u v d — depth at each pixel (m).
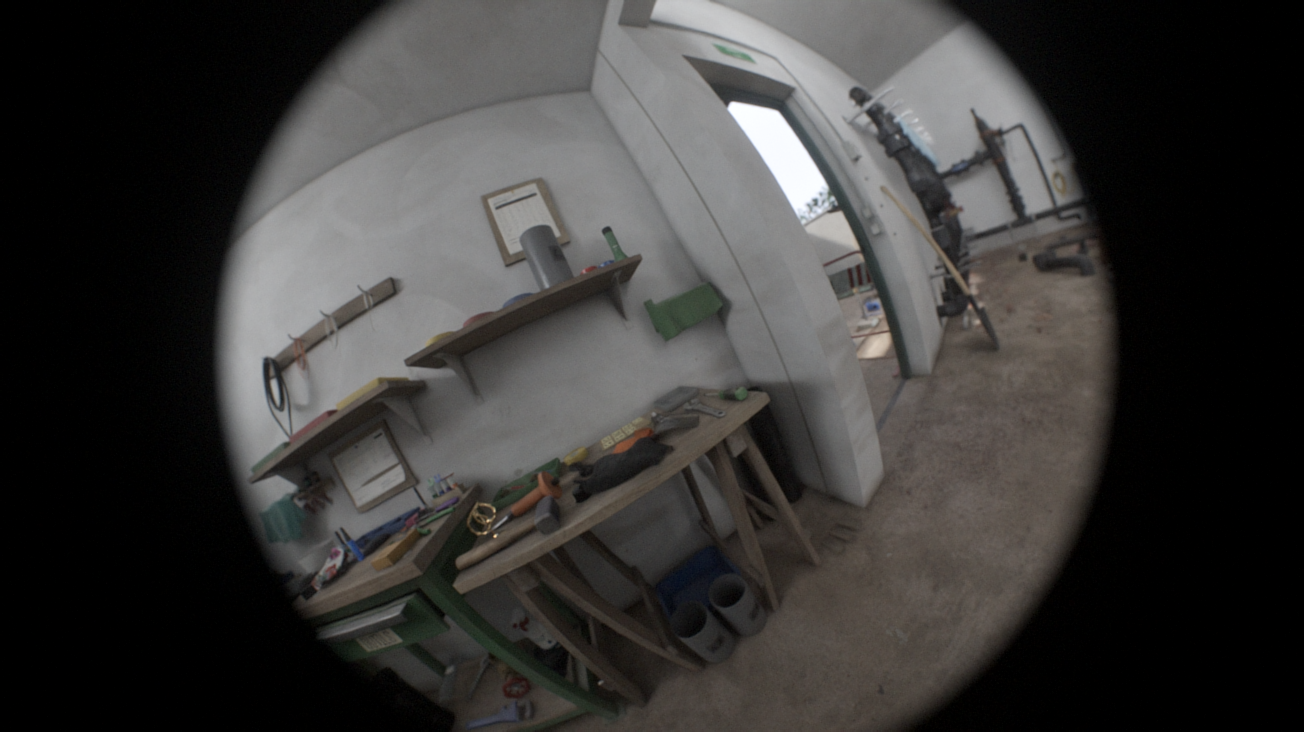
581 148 0.946
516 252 0.800
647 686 0.451
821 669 0.338
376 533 0.417
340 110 0.320
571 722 0.334
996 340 0.917
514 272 0.813
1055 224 1.079
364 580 0.216
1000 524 0.340
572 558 0.773
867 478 0.783
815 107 1.051
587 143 0.958
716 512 1.014
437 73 0.487
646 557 0.877
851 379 0.766
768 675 0.385
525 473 0.761
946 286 1.695
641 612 0.771
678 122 0.710
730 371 1.106
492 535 0.444
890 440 0.996
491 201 0.778
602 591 0.790
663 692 0.421
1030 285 0.994
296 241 0.419
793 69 1.093
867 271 1.446
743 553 0.889
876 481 0.814
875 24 1.076
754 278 0.826
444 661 0.456
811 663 0.367
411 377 0.642
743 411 0.551
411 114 0.569
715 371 1.077
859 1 0.836
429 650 0.446
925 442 0.835
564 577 0.413
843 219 4.277
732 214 0.762
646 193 1.043
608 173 0.984
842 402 0.734
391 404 0.532
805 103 1.051
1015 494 0.360
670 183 0.928
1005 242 1.847
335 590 0.177
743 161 0.684
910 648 0.258
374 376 0.582
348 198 0.529
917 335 1.193
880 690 0.208
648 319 0.987
